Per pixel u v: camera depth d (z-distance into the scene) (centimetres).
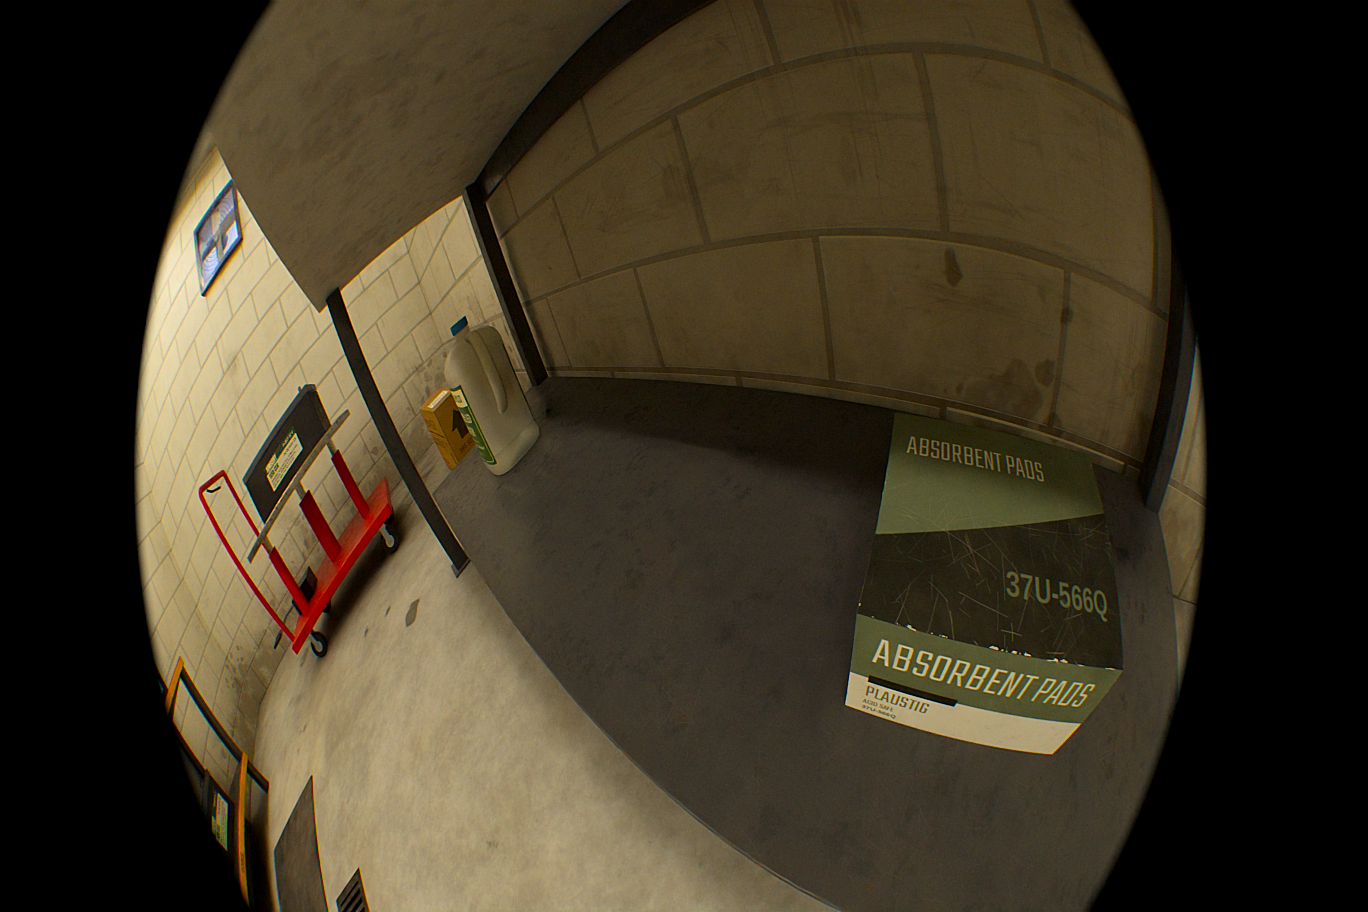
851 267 44.3
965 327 35.6
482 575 58.1
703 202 54.2
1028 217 21.0
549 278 92.9
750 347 64.6
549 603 48.2
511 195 83.8
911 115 26.7
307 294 42.8
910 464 25.2
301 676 93.5
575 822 43.7
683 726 31.2
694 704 32.4
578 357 104.1
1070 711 9.4
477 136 55.1
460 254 123.6
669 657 36.9
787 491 46.2
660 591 43.3
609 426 75.7
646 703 34.1
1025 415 32.6
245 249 67.5
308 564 140.7
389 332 176.9
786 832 21.5
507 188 83.0
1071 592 11.2
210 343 54.7
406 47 17.0
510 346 133.4
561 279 89.8
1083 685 8.2
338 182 26.4
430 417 134.7
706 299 65.2
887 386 49.5
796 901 27.9
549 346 112.5
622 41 39.5
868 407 50.4
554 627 45.0
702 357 73.7
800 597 35.7
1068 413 25.9
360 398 167.0
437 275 155.1
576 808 45.4
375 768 55.4
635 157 56.5
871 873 16.1
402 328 183.9
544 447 81.4
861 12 22.3
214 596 63.3
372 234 54.3
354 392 162.8
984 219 26.5
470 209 86.3
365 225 47.0
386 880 33.9
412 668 77.3
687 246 61.3
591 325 92.0
